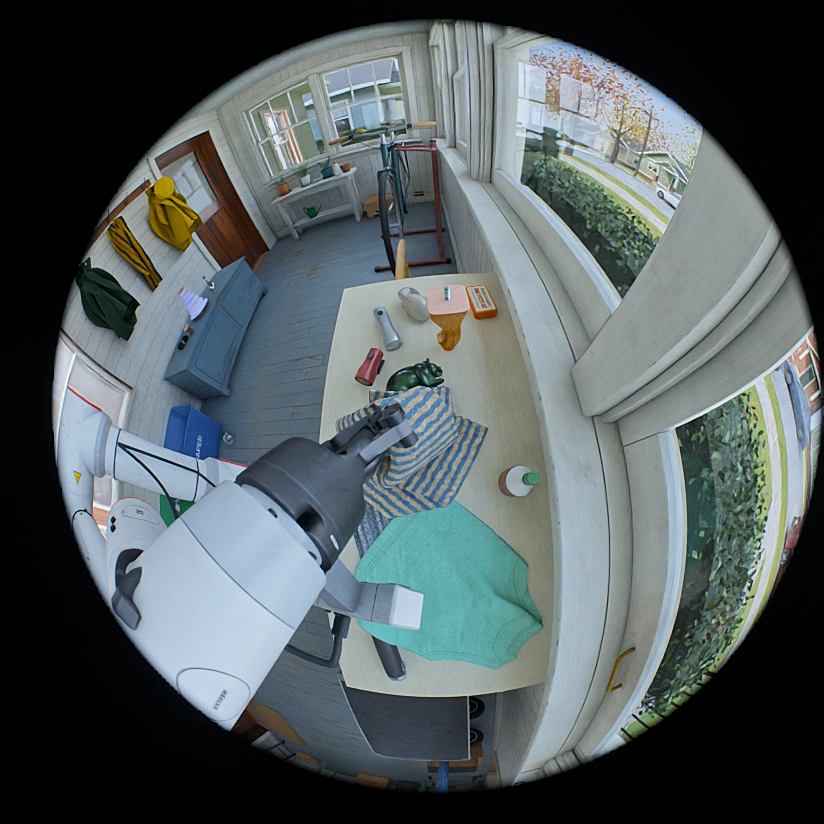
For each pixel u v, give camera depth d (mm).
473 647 240
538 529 310
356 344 446
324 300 1523
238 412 1245
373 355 388
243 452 1143
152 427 778
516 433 366
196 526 51
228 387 1328
